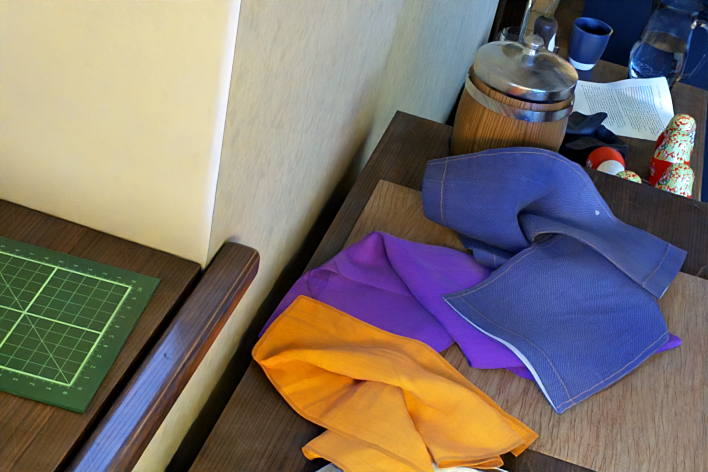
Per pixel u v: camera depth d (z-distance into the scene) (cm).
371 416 87.9
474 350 96.2
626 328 102.2
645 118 237.2
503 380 96.8
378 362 90.8
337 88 105.7
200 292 76.4
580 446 92.0
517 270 105.3
